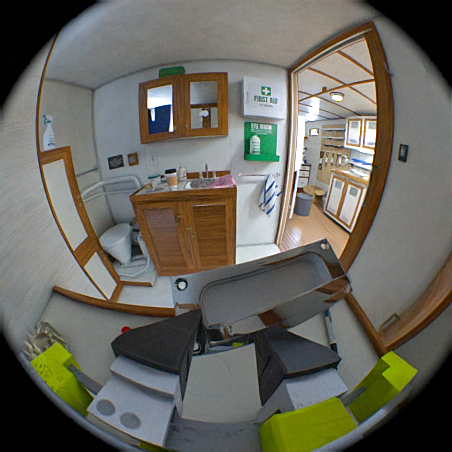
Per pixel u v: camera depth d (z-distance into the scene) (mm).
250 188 1451
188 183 1170
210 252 1248
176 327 55
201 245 1203
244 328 60
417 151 210
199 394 101
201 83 819
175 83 782
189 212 1044
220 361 150
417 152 211
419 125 156
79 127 694
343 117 1964
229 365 145
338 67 587
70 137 624
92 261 802
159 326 52
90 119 801
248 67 862
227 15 270
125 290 1118
